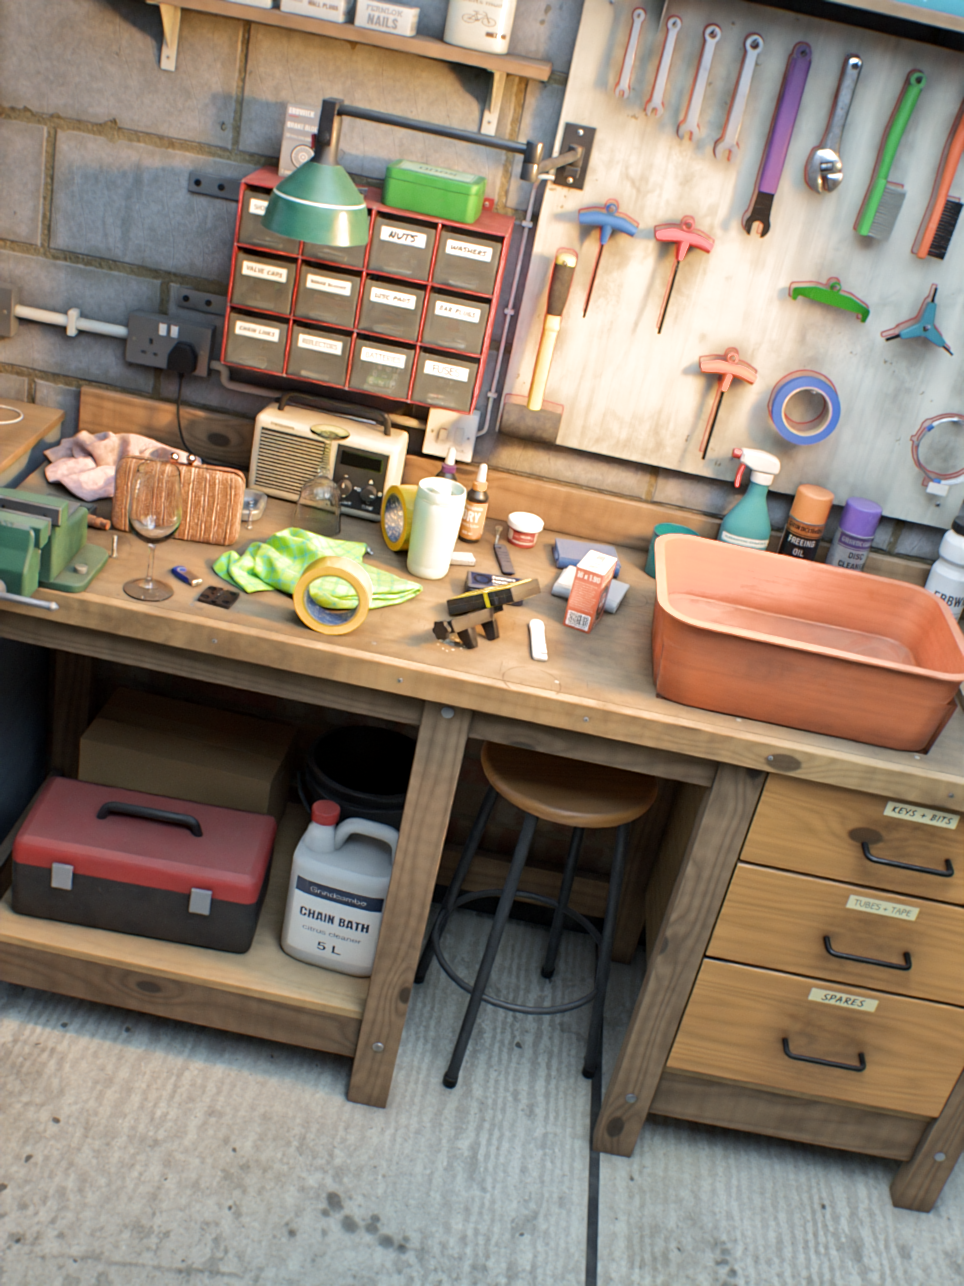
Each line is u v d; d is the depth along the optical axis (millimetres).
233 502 2114
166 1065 2360
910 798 1967
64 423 2470
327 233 1870
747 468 2365
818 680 1938
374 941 2313
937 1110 2270
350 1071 2434
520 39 2114
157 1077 2332
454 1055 2422
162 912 2300
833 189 2105
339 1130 2311
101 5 2135
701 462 2367
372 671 1941
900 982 2151
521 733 2009
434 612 2097
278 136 2210
